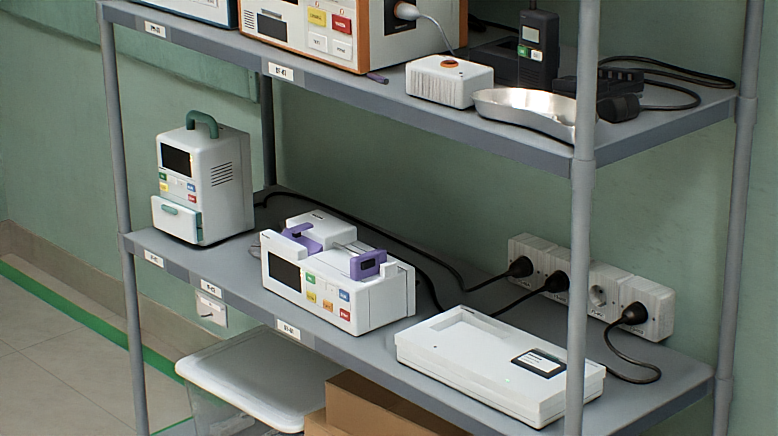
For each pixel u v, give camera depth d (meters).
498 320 2.458
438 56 2.126
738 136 2.116
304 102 2.951
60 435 3.237
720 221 2.249
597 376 2.193
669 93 2.113
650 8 2.237
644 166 2.332
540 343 2.273
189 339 3.541
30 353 3.592
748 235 2.216
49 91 3.738
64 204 3.847
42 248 3.999
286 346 2.980
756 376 2.279
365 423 2.535
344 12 2.189
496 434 2.142
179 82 3.275
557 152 1.898
